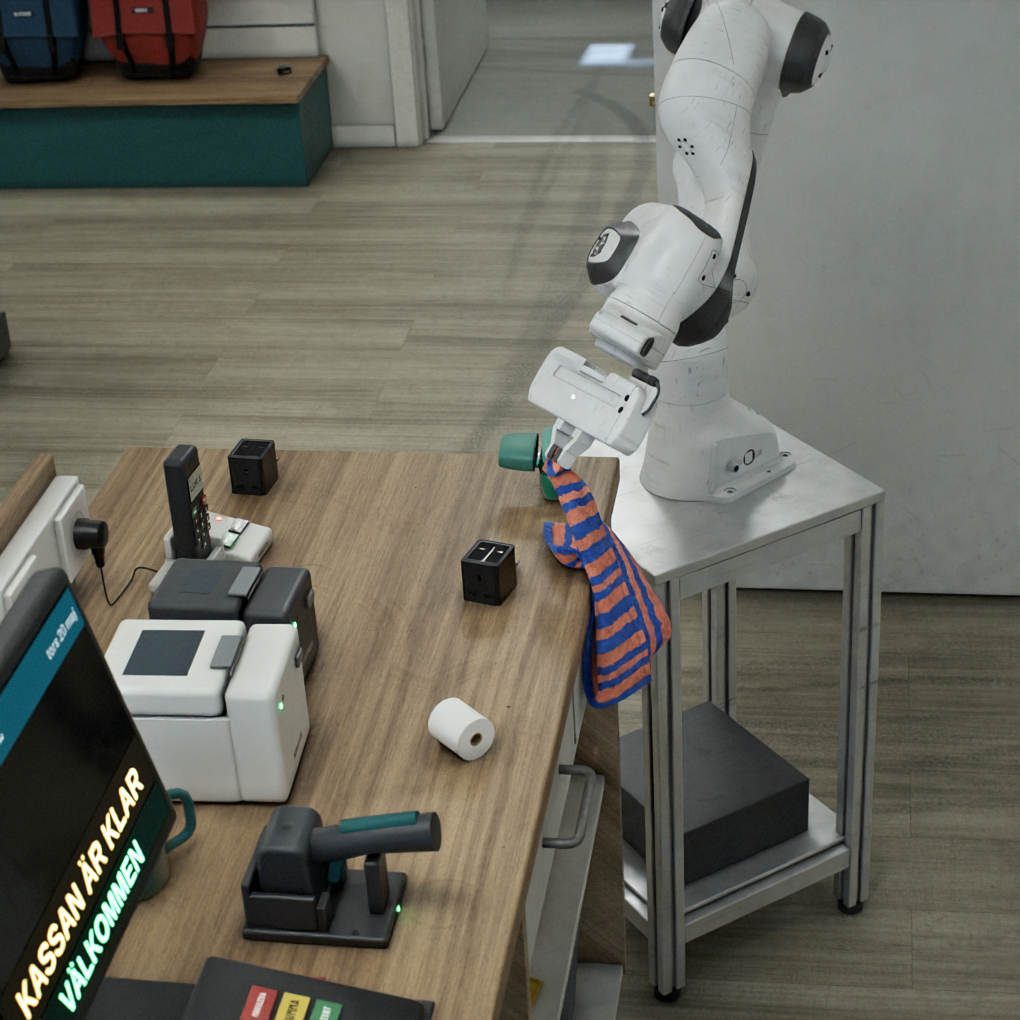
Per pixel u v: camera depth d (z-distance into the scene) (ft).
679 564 9.144
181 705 6.666
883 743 12.066
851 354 12.687
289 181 20.693
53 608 5.208
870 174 12.116
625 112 22.107
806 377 12.808
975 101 11.803
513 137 21.580
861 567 9.735
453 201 20.092
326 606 7.912
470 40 23.278
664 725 9.472
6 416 16.556
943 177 12.053
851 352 12.680
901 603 13.370
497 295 18.052
